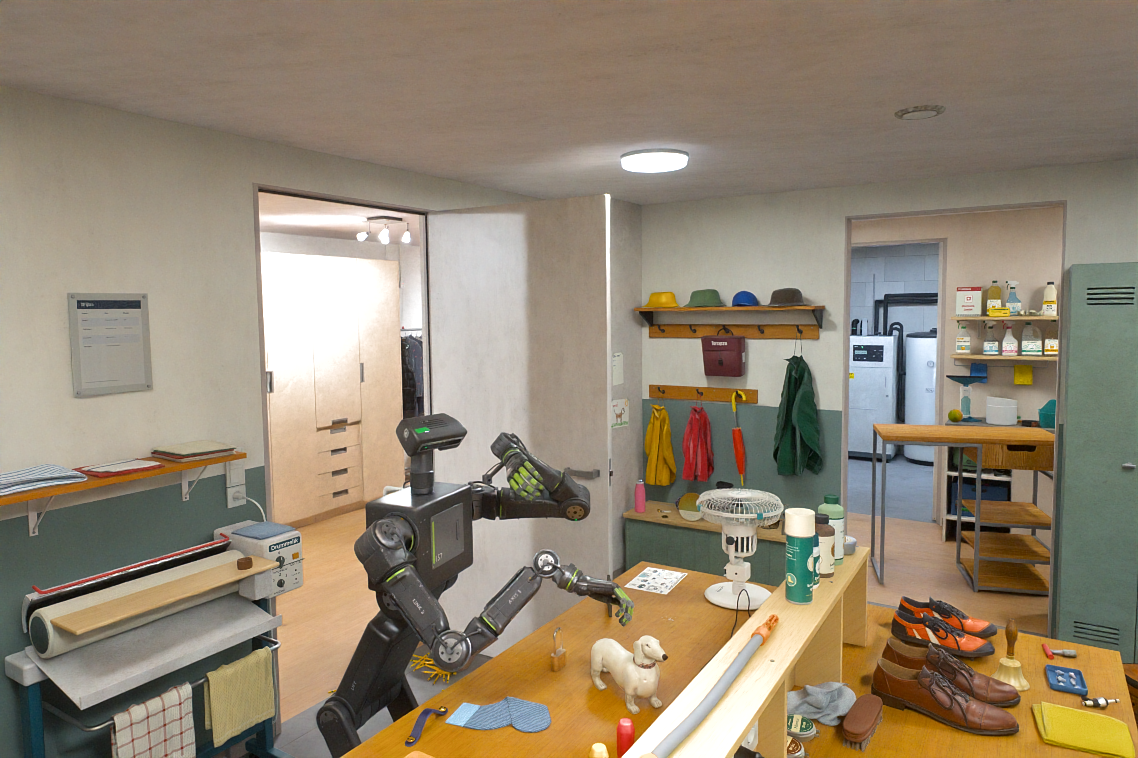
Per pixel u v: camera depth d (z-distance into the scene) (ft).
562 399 11.692
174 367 9.156
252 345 10.056
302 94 8.009
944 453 19.936
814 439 14.850
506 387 12.220
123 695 8.755
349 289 21.770
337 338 21.451
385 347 23.040
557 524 11.905
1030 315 18.312
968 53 6.969
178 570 8.430
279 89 7.819
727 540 7.461
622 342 16.359
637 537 16.164
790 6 5.824
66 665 7.468
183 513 9.308
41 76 7.295
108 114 8.424
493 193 14.368
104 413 8.483
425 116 8.980
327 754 10.080
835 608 5.720
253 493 10.136
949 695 5.362
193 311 9.340
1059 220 18.213
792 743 5.029
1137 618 11.430
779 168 12.661
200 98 8.109
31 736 7.464
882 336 27.946
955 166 12.683
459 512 6.841
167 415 9.100
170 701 7.775
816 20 6.116
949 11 5.963
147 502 8.925
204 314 9.465
